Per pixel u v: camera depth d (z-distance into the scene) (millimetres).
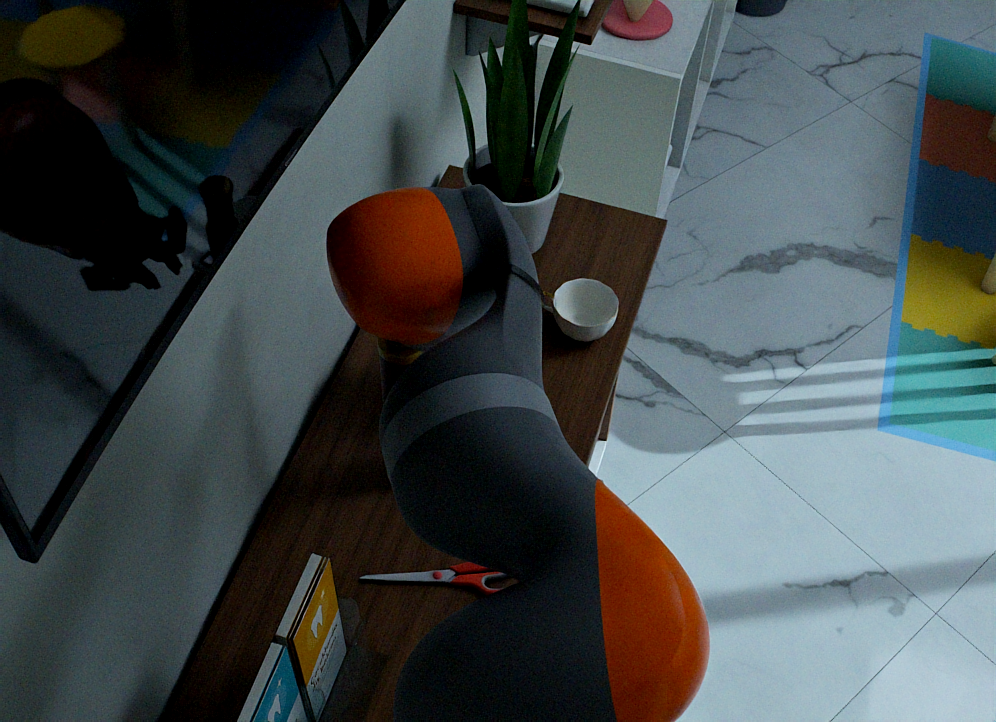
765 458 2566
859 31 3713
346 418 1554
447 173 1888
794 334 2814
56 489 818
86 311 803
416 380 856
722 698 2192
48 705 988
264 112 1025
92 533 1014
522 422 844
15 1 616
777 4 3635
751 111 3334
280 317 1370
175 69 838
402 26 1520
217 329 1194
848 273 2984
